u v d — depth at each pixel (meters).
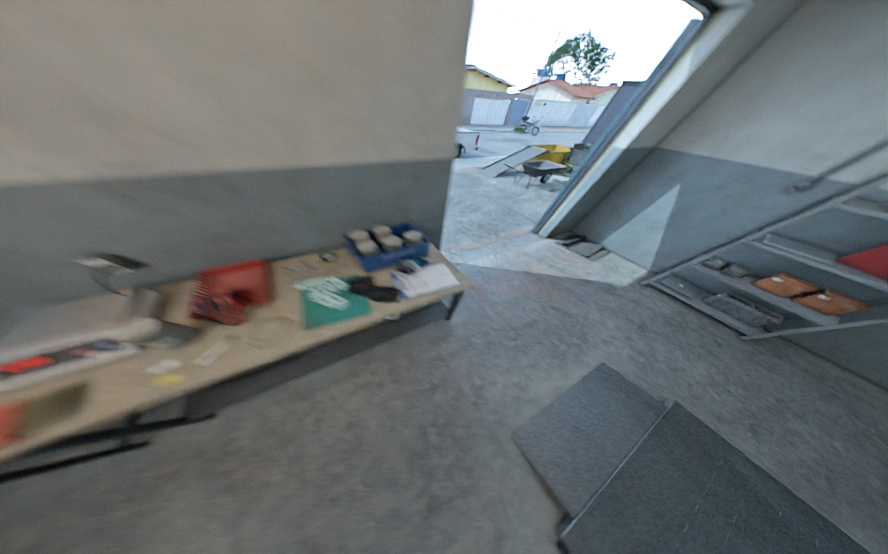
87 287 0.840
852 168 1.314
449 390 1.344
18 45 0.407
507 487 1.029
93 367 0.673
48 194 0.586
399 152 0.931
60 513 0.877
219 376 0.679
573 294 2.099
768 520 0.958
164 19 0.448
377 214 1.185
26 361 0.620
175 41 0.475
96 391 0.625
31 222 0.618
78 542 0.828
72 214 0.642
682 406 1.303
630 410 1.282
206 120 0.598
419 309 1.640
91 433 0.730
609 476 1.040
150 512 0.895
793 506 0.998
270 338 0.789
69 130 0.513
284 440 1.103
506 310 1.880
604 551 0.858
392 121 0.812
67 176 0.574
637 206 2.313
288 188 0.854
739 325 1.815
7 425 0.529
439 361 1.483
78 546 0.821
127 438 0.996
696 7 1.121
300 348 0.770
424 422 1.206
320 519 0.913
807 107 1.343
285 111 0.654
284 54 0.559
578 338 1.710
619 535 0.893
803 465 1.179
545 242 2.828
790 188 1.494
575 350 1.626
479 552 0.877
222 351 0.740
